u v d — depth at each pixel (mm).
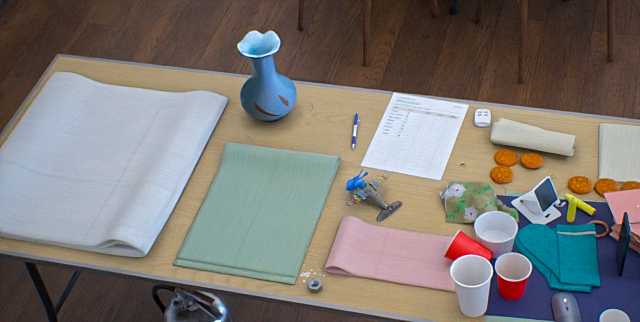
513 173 2520
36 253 2455
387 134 2656
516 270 2260
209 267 2380
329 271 2345
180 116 2717
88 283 3335
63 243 2457
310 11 4295
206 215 2494
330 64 4037
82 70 2941
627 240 2173
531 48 4016
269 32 2582
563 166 2530
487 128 2646
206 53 4145
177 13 4354
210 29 4257
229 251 2408
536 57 3975
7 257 2470
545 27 4103
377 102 2749
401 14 4234
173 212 2517
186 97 2787
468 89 3872
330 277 2336
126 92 2844
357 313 2264
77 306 3270
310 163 2566
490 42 4061
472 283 2237
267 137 2684
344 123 2700
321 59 4064
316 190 2526
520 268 2248
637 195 2355
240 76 2868
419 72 3963
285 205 2500
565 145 2515
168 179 2554
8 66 4181
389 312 2254
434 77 3935
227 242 2429
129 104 2804
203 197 2546
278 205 2502
